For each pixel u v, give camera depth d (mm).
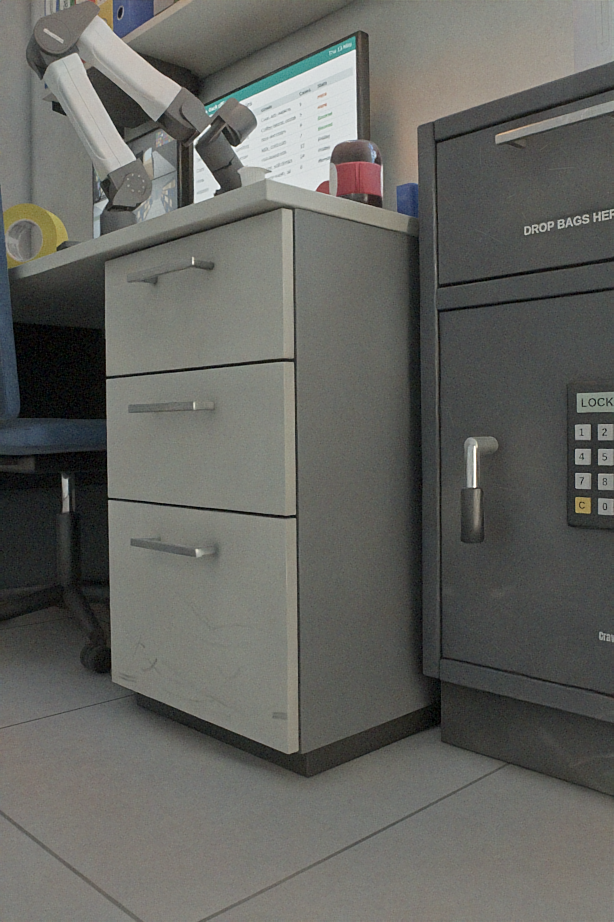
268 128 1806
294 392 1021
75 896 779
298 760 1058
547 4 1459
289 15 1851
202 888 793
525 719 1061
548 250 995
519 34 1503
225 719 1102
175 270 1100
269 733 1038
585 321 962
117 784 1034
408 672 1167
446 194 1102
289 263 1010
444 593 1119
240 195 1011
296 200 1009
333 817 939
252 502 1052
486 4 1552
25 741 1179
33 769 1080
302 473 1023
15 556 2256
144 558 1237
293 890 788
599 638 956
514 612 1040
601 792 987
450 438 1107
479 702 1113
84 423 1555
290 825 921
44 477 2101
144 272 1149
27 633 1818
